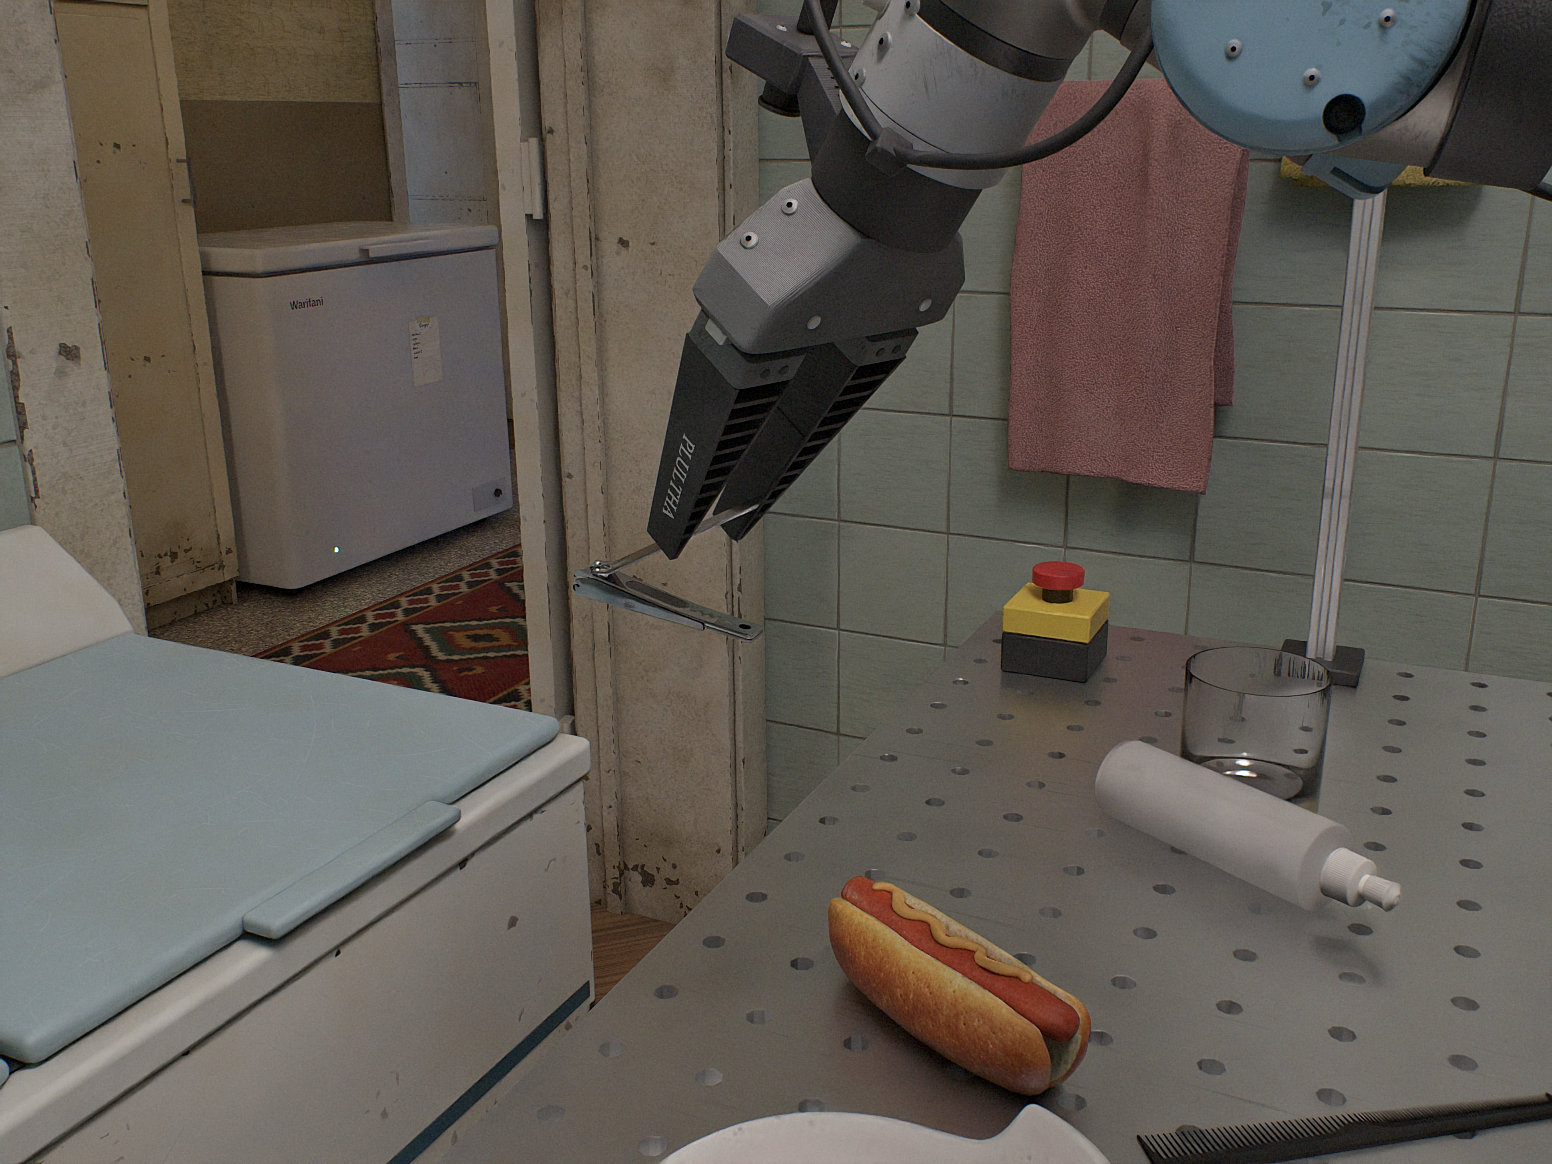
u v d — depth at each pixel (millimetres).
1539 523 1571
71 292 998
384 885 659
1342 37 298
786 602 2017
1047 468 1720
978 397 1813
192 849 652
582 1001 831
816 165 507
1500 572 1601
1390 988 731
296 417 3505
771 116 1836
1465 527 1604
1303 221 1594
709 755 2029
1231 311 1602
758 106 1840
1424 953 761
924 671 1950
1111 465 1679
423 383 3896
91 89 3061
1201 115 315
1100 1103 647
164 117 3225
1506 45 302
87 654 894
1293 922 790
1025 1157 535
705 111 1772
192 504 3425
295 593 3683
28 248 966
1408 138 324
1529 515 1573
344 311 3604
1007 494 1830
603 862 2169
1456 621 1634
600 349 1929
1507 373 1548
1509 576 1598
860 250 496
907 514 1899
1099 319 1636
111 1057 536
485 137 5466
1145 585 1782
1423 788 946
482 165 5507
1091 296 1633
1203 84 309
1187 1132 634
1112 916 797
